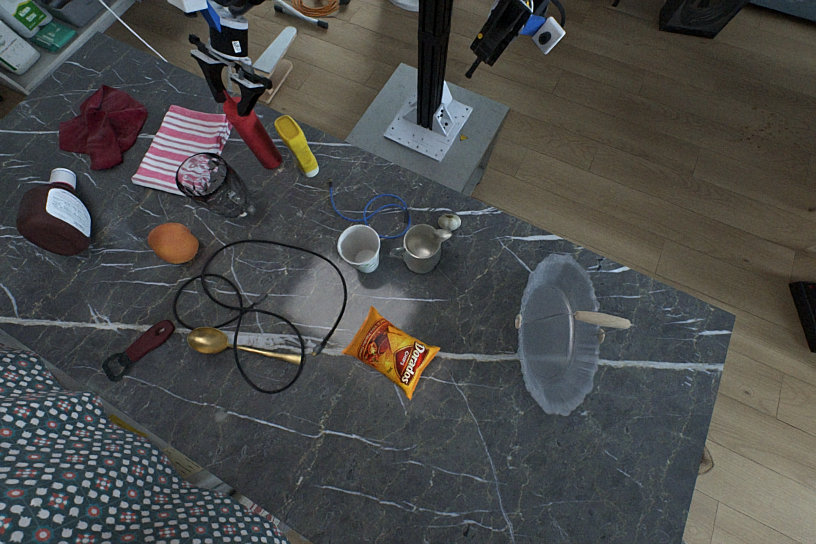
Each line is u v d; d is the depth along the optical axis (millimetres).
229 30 495
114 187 755
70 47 1788
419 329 643
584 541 535
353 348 591
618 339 630
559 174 1565
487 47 422
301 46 1847
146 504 483
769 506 1148
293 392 613
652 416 588
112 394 618
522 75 1752
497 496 556
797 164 1555
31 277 693
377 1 1943
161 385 621
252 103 586
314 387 615
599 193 1530
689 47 1788
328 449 583
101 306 670
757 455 1196
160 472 550
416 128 1081
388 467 572
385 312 655
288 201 735
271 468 576
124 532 422
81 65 871
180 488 548
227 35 499
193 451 586
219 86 588
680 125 1636
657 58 1768
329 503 558
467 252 690
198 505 515
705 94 1690
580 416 591
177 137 781
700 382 604
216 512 514
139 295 676
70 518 398
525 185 1551
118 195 748
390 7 1926
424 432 588
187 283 678
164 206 737
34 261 703
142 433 752
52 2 1744
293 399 609
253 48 1850
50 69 1754
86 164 776
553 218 1497
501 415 594
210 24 491
